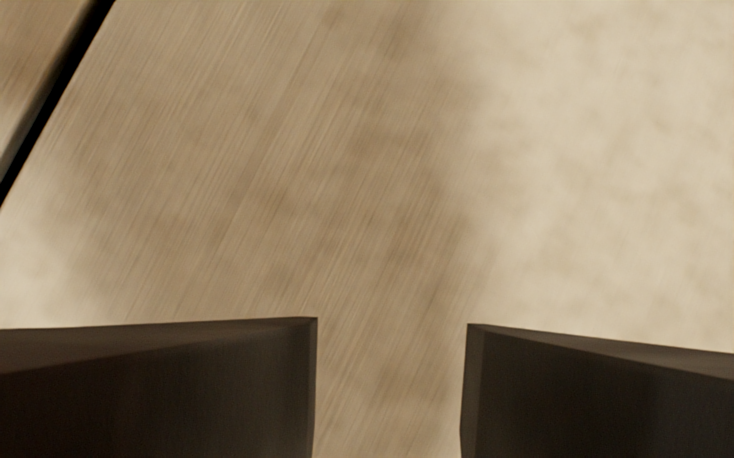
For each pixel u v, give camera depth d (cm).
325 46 18.2
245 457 7.6
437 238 18.1
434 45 18.5
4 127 17.0
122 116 17.4
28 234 16.9
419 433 17.6
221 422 7.0
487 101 18.5
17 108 17.1
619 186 18.7
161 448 5.9
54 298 16.9
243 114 17.8
